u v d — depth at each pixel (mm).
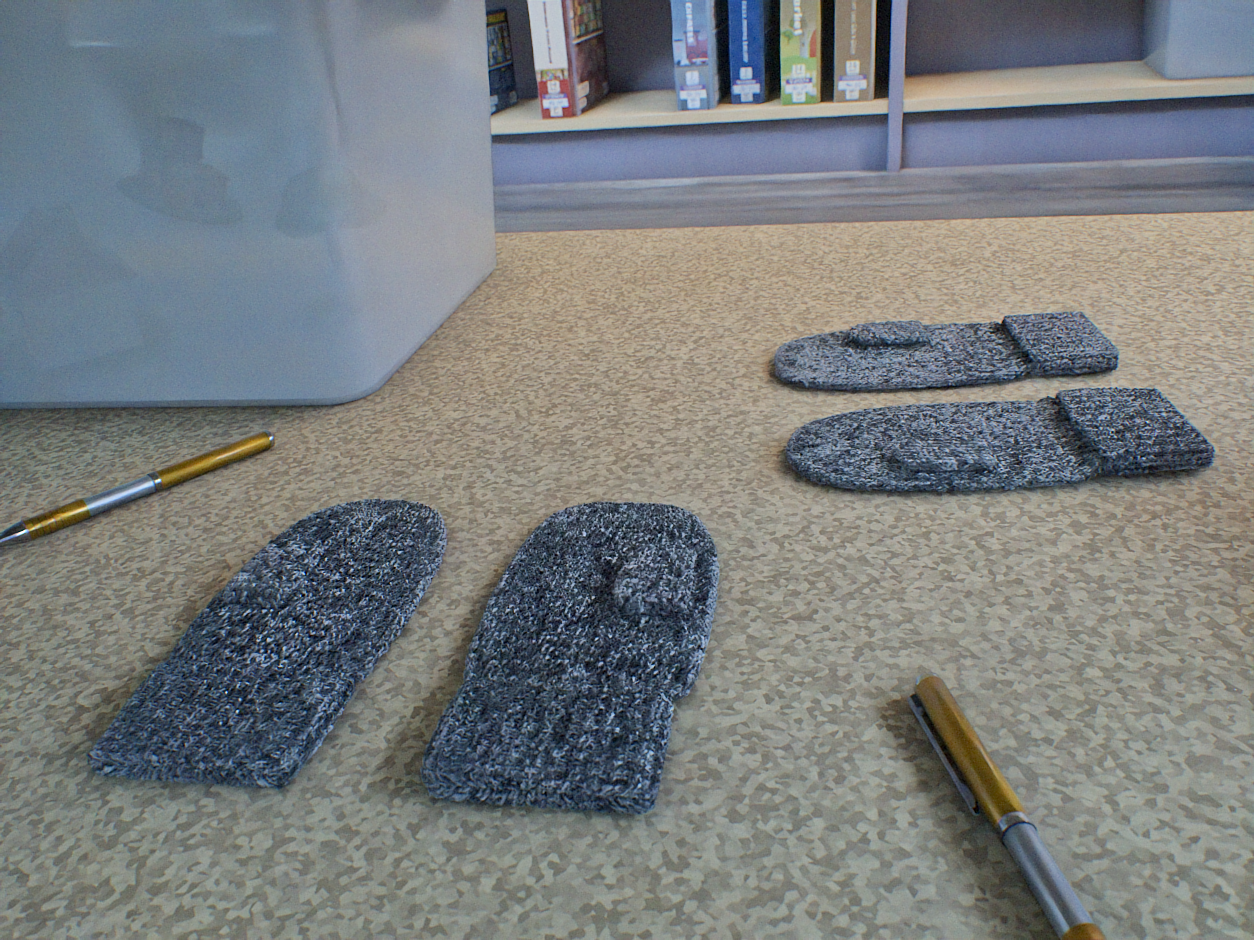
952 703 287
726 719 303
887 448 436
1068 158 1920
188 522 444
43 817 292
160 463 502
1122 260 650
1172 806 260
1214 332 532
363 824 279
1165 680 302
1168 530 372
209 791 295
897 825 262
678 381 536
